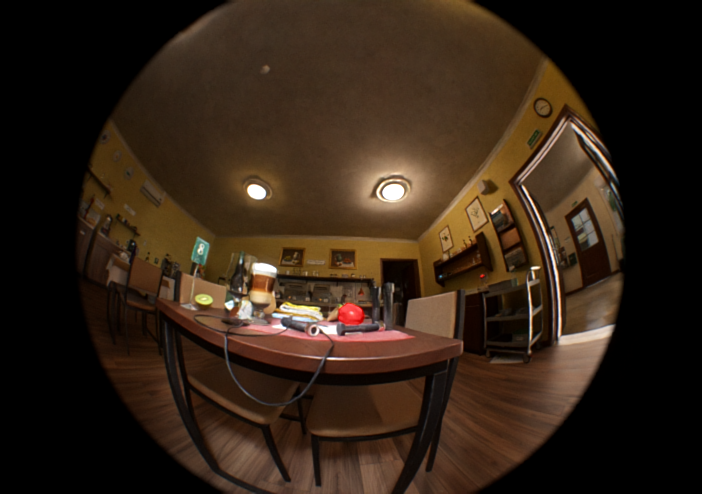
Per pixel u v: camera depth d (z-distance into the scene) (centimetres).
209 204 252.1
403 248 418.4
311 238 416.8
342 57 61.9
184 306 20.8
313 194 258.5
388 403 31.6
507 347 94.5
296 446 24.8
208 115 82.3
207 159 146.3
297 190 246.8
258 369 15.7
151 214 133.3
